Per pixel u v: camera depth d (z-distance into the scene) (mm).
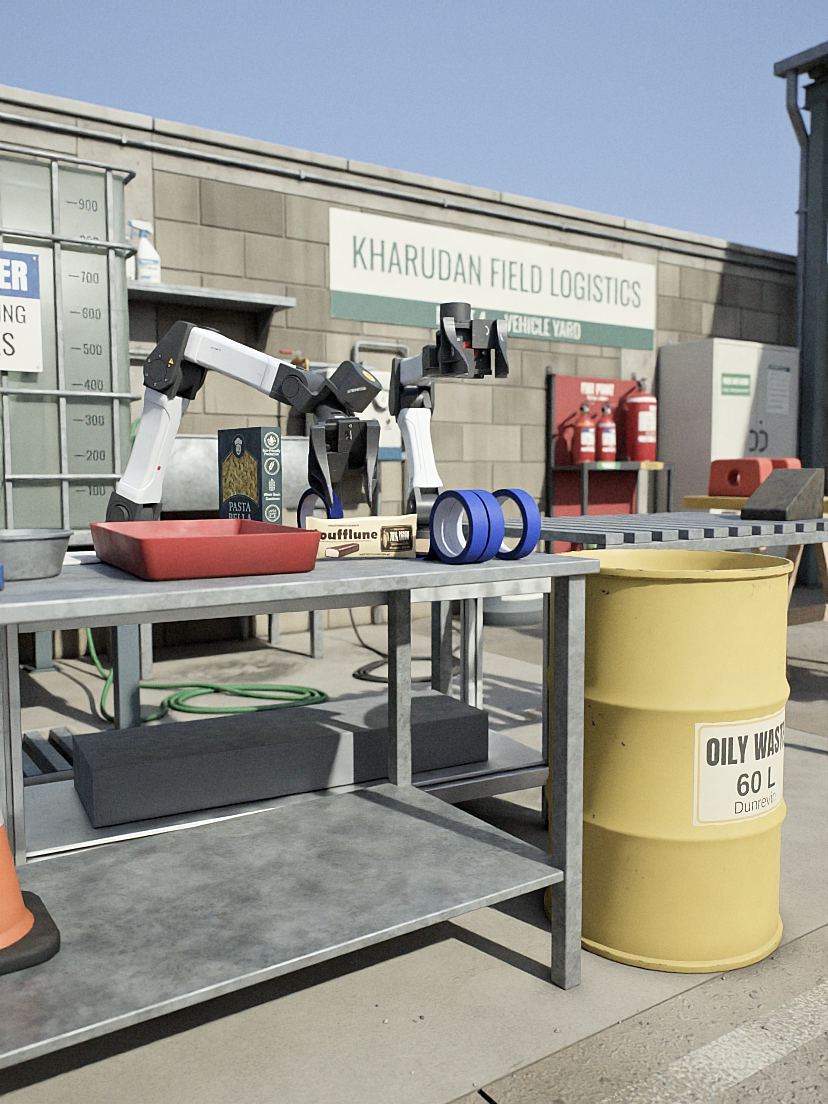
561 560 1260
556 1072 1137
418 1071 1140
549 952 1423
